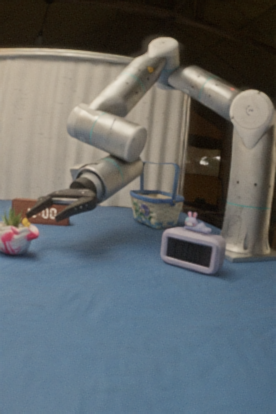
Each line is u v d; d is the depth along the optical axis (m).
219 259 0.521
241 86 4.225
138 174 0.766
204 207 6.162
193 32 3.482
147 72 0.770
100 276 0.482
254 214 0.660
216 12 2.781
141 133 0.667
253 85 4.010
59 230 0.790
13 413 0.156
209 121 6.491
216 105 0.782
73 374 0.222
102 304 0.377
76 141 1.343
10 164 1.284
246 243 0.670
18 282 0.406
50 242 0.656
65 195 0.587
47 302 0.359
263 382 0.218
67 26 2.785
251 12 2.453
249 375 0.232
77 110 0.697
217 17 2.867
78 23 2.809
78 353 0.257
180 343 0.295
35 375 0.209
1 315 0.300
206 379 0.230
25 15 2.121
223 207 6.623
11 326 0.281
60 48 3.405
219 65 3.985
